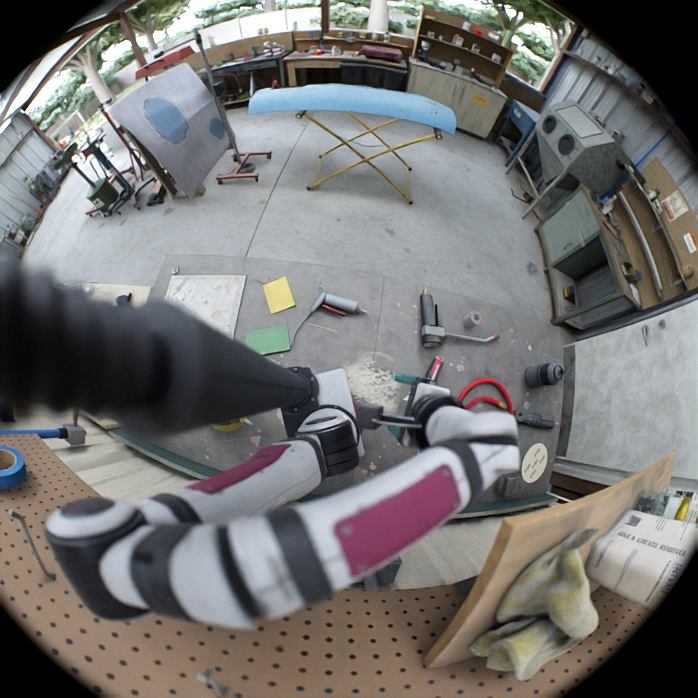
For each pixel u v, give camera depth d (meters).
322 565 0.074
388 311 0.674
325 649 0.113
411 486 0.108
